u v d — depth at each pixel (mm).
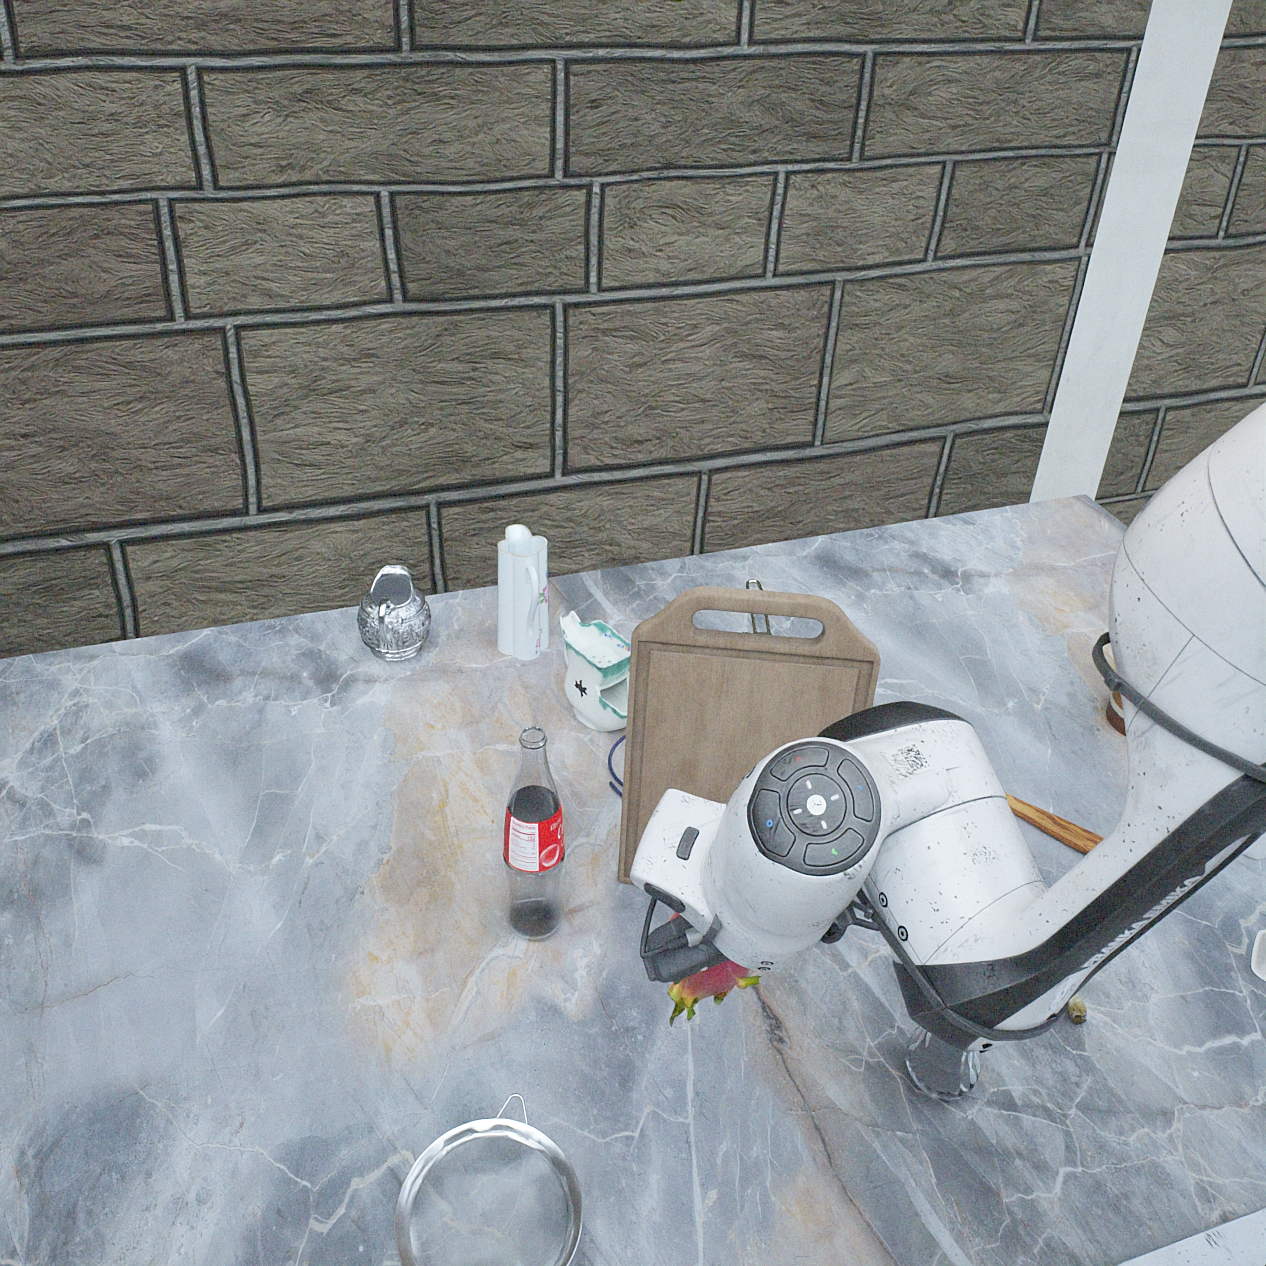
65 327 1490
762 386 1865
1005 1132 982
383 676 1439
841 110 1679
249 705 1385
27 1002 1044
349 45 1434
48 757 1299
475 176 1559
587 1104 985
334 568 1780
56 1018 1032
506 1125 915
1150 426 2183
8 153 1375
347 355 1623
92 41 1346
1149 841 550
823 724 1056
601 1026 1047
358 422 1676
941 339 1933
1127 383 2112
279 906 1143
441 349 1661
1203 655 508
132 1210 898
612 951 1114
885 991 1092
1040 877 664
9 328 1469
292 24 1403
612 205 1638
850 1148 964
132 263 1478
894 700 1444
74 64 1352
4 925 1111
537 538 1445
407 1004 1058
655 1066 1017
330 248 1545
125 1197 906
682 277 1726
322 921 1130
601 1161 946
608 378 1769
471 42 1477
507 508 1825
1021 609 1619
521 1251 886
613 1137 963
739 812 639
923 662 1510
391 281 1592
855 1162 955
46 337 1489
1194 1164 965
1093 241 1934
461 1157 944
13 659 1436
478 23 1469
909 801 642
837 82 1657
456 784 1289
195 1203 905
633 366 1772
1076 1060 1041
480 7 1460
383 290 1594
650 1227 905
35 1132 945
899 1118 988
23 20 1316
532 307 1674
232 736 1339
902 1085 1013
